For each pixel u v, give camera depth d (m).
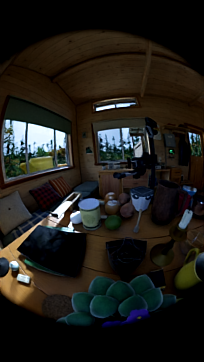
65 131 1.621
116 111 1.645
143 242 0.164
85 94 1.492
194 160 1.165
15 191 0.690
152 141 0.644
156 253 0.125
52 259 0.136
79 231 0.298
